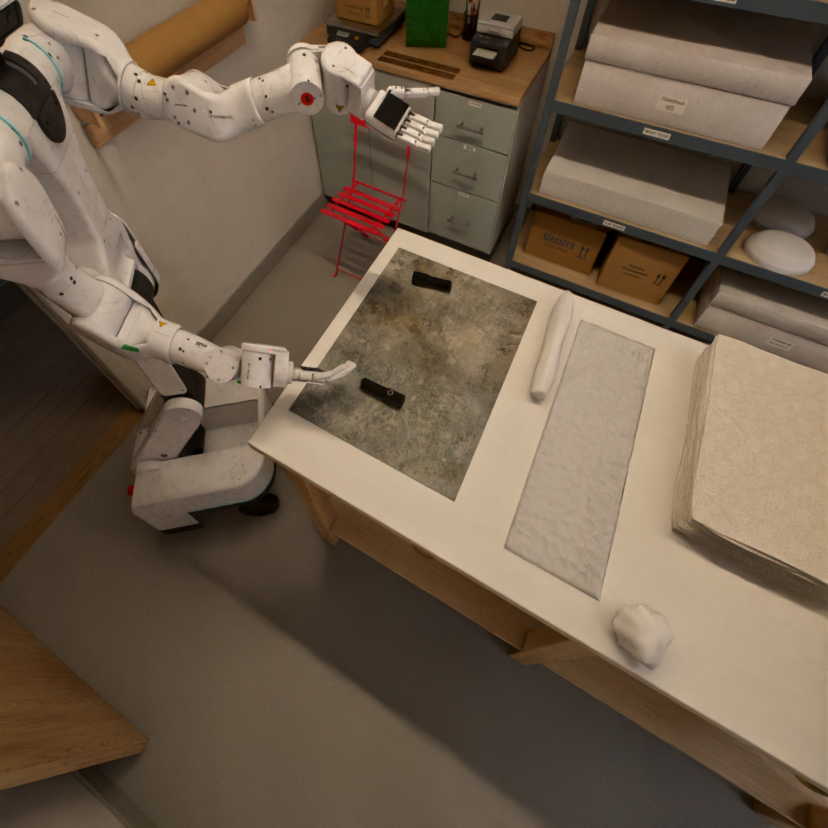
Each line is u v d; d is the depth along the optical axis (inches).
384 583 69.83
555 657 49.09
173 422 57.53
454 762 58.44
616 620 32.80
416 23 81.61
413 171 95.62
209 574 70.97
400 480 40.42
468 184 91.12
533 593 35.39
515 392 44.99
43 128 29.78
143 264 46.50
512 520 38.39
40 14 31.77
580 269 95.94
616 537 37.50
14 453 82.47
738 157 64.84
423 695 62.25
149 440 59.93
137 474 63.53
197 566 71.63
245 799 56.91
